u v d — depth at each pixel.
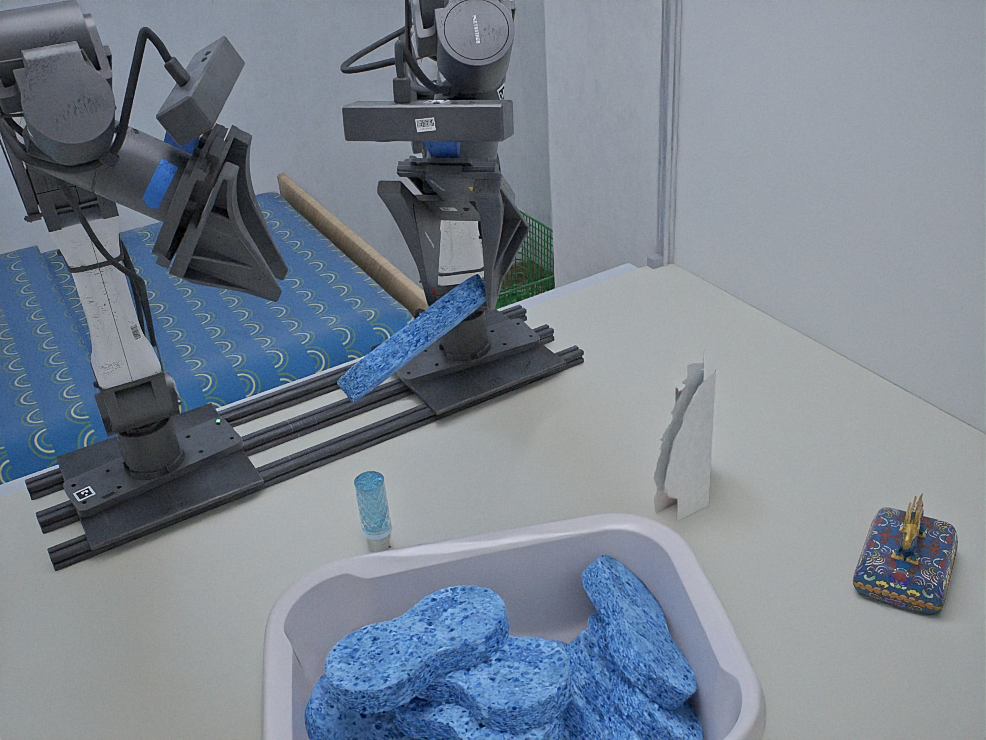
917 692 0.903
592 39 1.794
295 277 2.396
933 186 1.154
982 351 1.170
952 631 0.958
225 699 0.948
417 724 0.778
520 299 3.400
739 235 1.468
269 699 0.778
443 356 1.366
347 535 1.129
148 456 1.169
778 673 0.930
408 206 0.805
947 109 1.107
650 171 1.769
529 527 0.922
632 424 1.268
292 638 0.864
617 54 1.745
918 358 1.254
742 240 1.466
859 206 1.257
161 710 0.943
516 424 1.285
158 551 1.129
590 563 0.931
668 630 0.878
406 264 3.255
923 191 1.168
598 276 1.613
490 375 1.337
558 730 0.752
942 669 0.922
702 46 1.407
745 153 1.402
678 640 0.877
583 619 0.956
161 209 0.761
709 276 1.559
